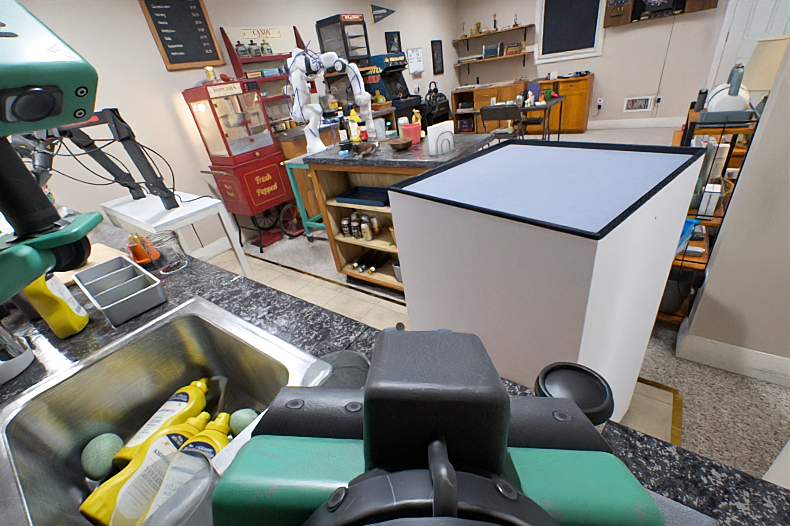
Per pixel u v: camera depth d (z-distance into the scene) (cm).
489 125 599.8
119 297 78.1
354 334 57.9
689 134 125.4
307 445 6.7
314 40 371.6
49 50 20.8
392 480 5.1
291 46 350.3
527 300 73.5
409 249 100.8
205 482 38.9
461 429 5.7
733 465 112.9
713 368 145.0
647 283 88.8
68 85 21.4
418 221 91.6
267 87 338.2
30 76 19.5
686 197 87.2
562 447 7.0
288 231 356.0
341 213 236.8
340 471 6.1
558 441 7.1
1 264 22.0
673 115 484.6
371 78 424.3
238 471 6.0
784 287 120.5
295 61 249.7
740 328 134.4
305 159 204.5
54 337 71.1
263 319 65.6
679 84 465.9
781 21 392.1
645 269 82.7
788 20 389.6
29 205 24.8
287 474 6.0
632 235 67.3
